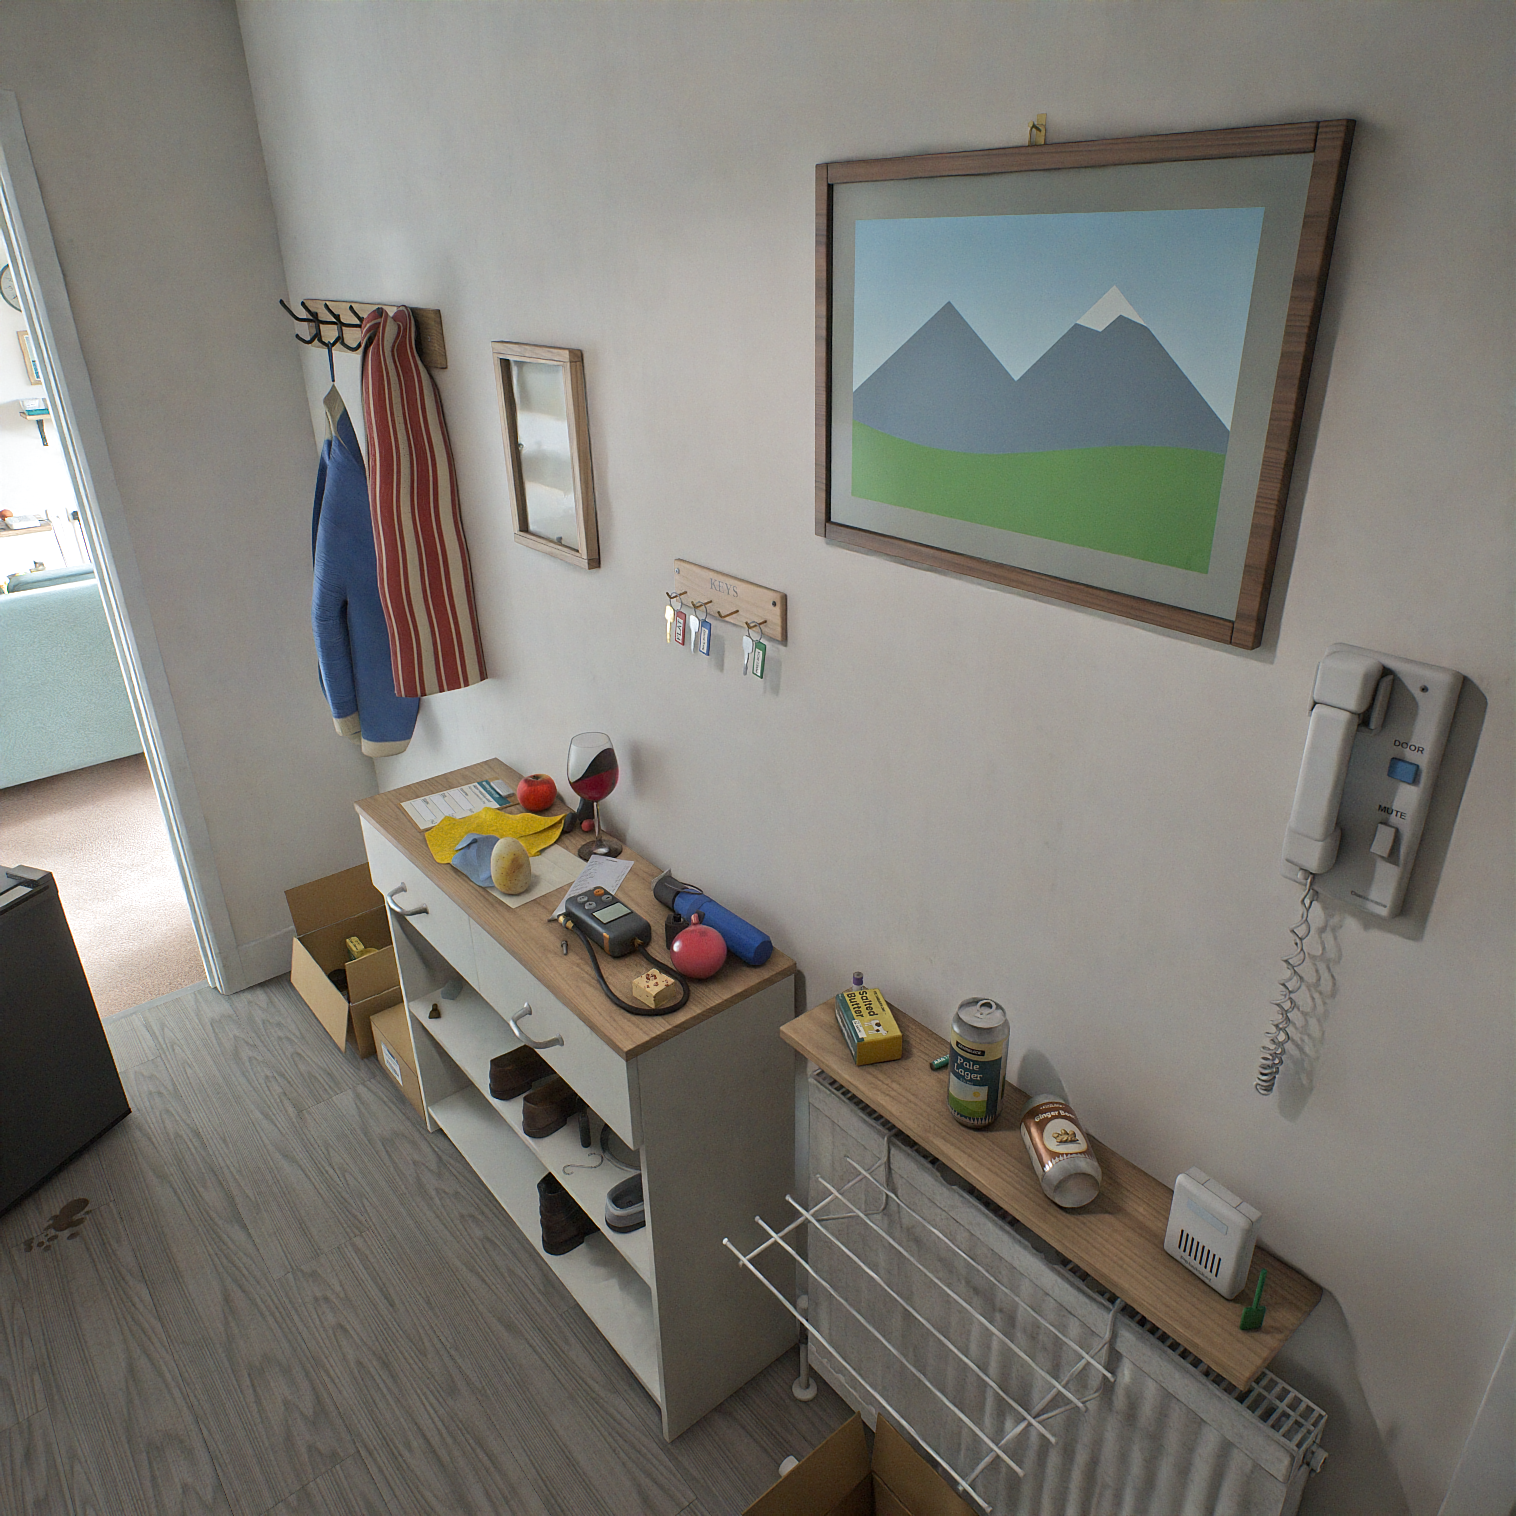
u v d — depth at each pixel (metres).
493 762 2.280
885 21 1.075
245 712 2.760
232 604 2.660
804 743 1.501
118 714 3.923
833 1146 1.549
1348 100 0.792
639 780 1.890
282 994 2.949
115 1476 1.799
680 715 1.728
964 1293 1.404
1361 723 0.876
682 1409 1.827
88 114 2.194
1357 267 0.817
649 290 1.484
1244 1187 1.137
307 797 2.935
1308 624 0.921
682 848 1.842
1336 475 0.870
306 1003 2.912
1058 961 1.250
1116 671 1.080
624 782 1.934
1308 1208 1.084
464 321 1.911
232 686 2.720
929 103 1.063
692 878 1.844
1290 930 0.982
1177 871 1.091
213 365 2.473
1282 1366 1.165
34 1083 2.290
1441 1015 0.927
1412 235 0.785
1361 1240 1.048
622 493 1.677
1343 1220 1.057
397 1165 2.395
